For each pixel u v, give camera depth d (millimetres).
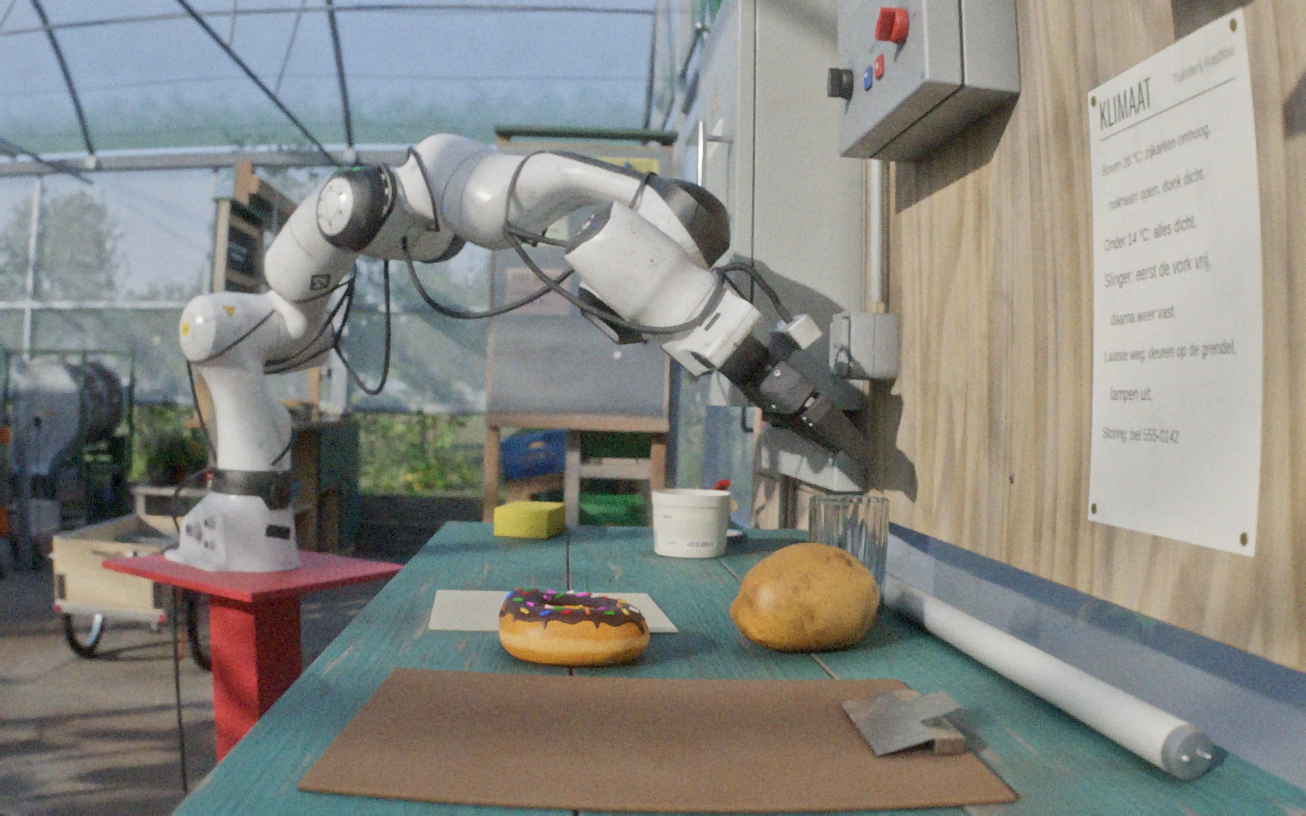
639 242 1044
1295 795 430
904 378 1185
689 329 1054
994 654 702
